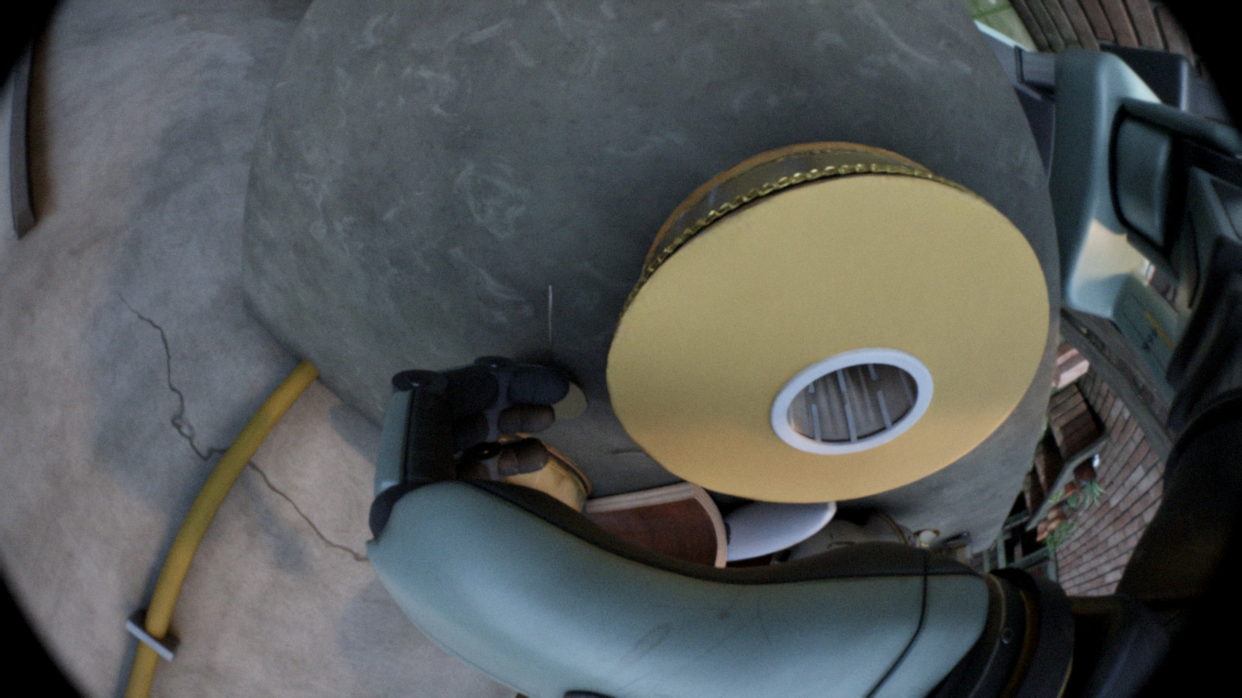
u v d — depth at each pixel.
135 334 0.128
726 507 0.237
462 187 0.118
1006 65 0.224
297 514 0.206
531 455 0.126
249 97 0.266
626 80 0.084
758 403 0.096
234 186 0.249
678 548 0.216
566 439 0.214
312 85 0.092
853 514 0.217
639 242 0.119
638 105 0.089
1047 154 0.294
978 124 0.056
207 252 0.214
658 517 0.231
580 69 0.084
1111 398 0.430
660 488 0.227
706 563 0.193
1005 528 1.339
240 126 0.256
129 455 0.090
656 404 0.105
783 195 0.058
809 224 0.060
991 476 0.157
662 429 0.112
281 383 0.230
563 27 0.075
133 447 0.097
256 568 0.147
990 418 0.076
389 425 0.069
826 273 0.066
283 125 0.107
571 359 0.165
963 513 0.199
